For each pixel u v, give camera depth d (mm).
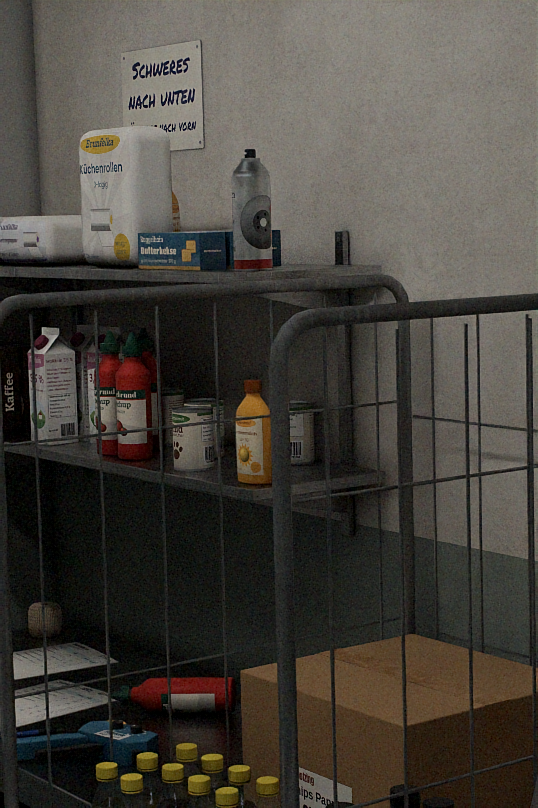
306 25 3189
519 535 2854
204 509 3601
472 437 2925
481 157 2849
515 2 2757
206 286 2716
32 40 4001
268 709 2730
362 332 3135
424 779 2494
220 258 3071
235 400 3477
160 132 3245
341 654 2863
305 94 3209
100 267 3360
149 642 3823
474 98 2850
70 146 3912
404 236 3020
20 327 4037
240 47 3359
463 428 2941
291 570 1977
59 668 3674
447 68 2896
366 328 3125
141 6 3627
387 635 3153
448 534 2995
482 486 2916
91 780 2952
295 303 3091
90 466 3353
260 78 3316
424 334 3000
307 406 3184
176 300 3618
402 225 3022
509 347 2835
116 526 3894
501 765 2209
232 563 3535
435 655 2842
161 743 3146
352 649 2895
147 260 3182
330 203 3177
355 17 3075
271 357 1953
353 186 3120
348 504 3186
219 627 3594
